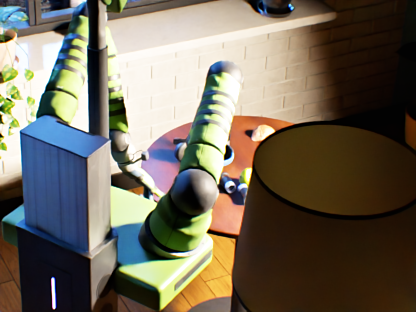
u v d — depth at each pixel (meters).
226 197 3.386
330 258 1.916
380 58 5.023
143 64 4.442
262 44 4.662
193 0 4.491
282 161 2.186
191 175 2.678
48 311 2.798
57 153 2.535
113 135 3.171
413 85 5.193
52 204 2.627
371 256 1.917
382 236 1.904
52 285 2.739
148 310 4.031
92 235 2.616
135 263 2.748
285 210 1.921
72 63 2.989
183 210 2.691
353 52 4.922
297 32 4.715
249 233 2.033
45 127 2.596
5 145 4.027
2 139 4.000
